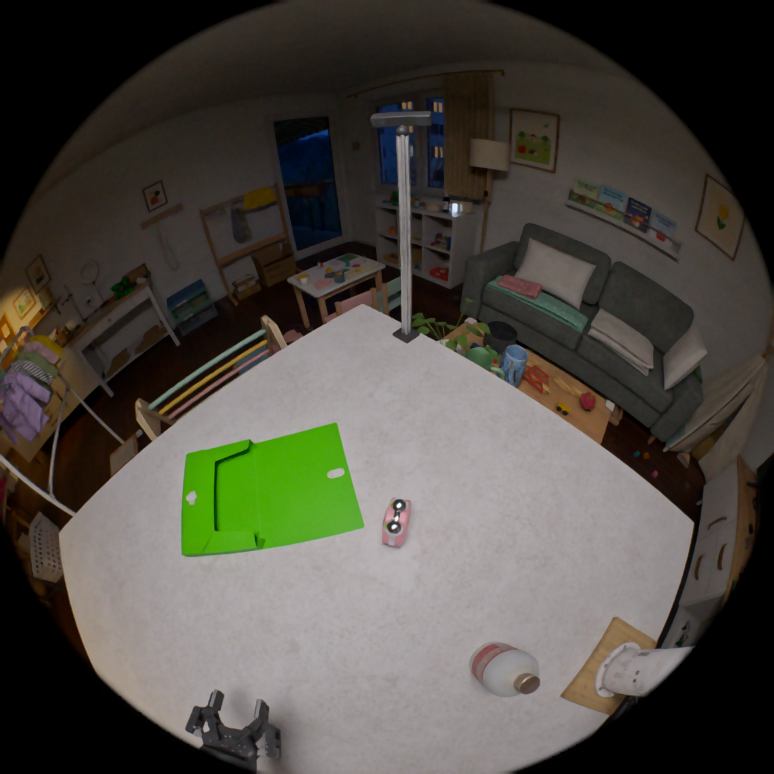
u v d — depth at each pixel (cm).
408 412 61.1
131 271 170.7
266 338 133.5
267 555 40.7
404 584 37.2
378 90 170.2
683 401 88.3
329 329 84.2
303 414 62.2
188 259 230.1
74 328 144.9
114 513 41.8
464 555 39.7
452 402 62.2
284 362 75.0
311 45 67.8
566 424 55.3
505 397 62.1
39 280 86.4
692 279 90.8
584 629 25.0
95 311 162.1
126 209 139.7
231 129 163.1
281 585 37.0
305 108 194.2
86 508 40.5
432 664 26.9
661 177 67.7
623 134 68.1
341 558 40.7
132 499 45.4
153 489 48.1
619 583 28.8
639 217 102.9
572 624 26.6
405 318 73.7
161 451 55.6
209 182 192.0
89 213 105.7
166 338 243.4
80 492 113.2
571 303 156.7
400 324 83.6
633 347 115.3
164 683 16.0
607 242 139.9
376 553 41.2
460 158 173.3
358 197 313.4
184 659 22.5
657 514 35.3
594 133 86.0
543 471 48.5
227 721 14.2
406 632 31.4
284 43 56.6
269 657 27.1
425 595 35.6
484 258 169.1
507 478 48.6
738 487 42.5
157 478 50.2
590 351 134.0
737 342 68.8
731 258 48.1
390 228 272.8
